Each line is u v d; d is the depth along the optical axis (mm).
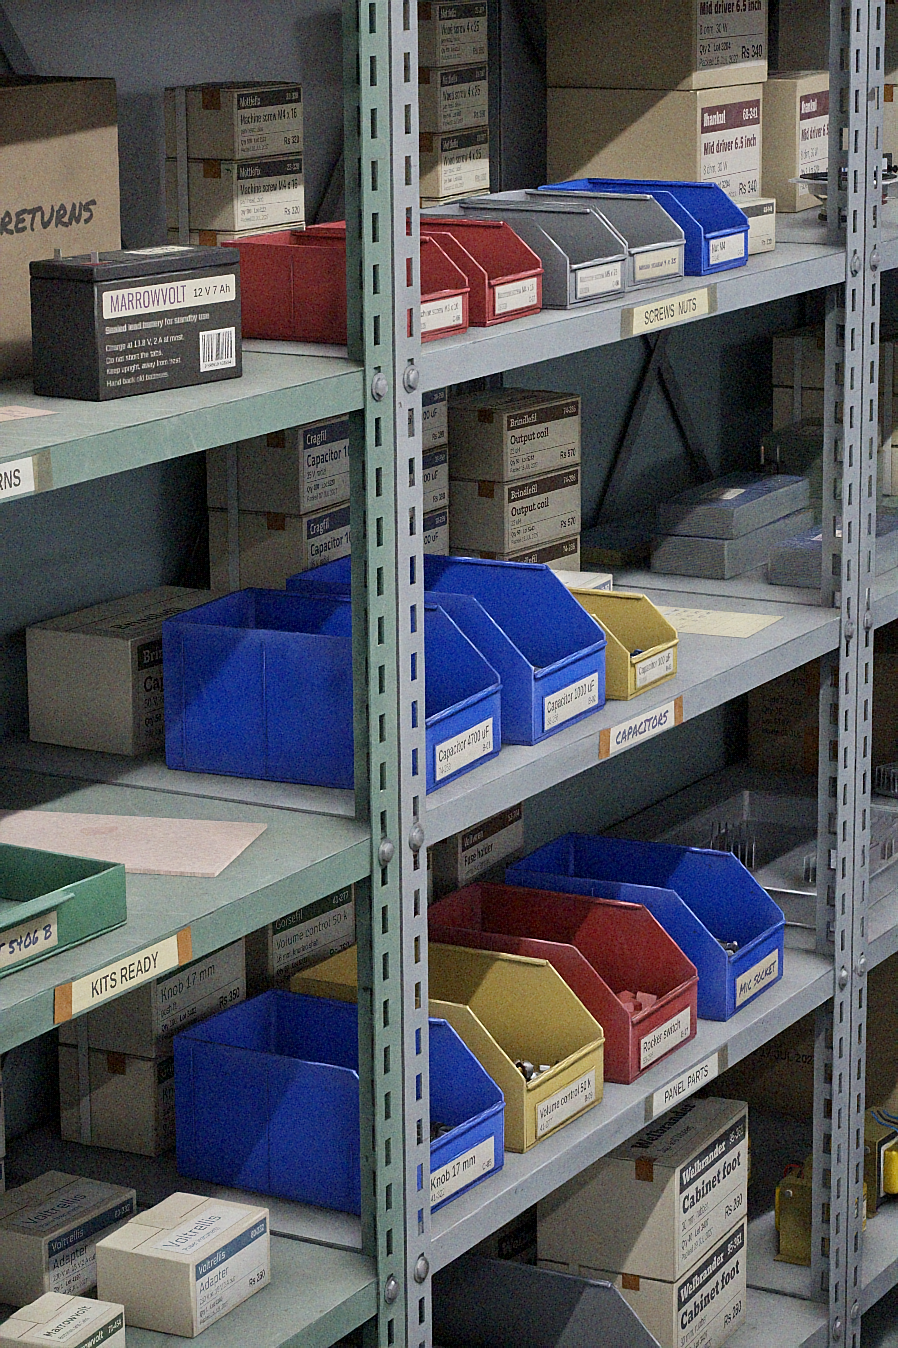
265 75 3238
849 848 3490
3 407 2391
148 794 2779
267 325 2727
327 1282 2724
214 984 3050
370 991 2725
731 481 3743
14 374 2536
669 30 3496
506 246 2878
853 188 3326
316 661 2774
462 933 3208
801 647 3338
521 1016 3138
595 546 3700
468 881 3436
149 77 3074
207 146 2952
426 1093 2767
